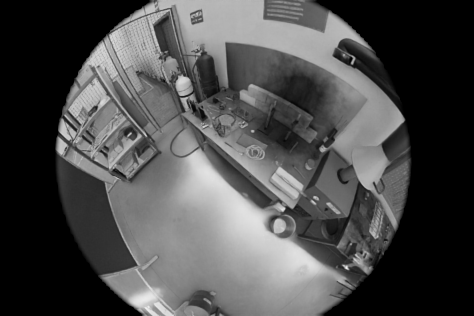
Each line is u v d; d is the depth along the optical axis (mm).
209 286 957
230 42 843
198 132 2097
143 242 1203
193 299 697
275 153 920
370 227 486
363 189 680
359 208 602
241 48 833
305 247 1143
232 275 1046
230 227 1357
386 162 203
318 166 918
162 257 1126
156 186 1633
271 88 992
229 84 1362
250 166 875
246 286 954
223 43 901
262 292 885
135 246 1149
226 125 1073
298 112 842
